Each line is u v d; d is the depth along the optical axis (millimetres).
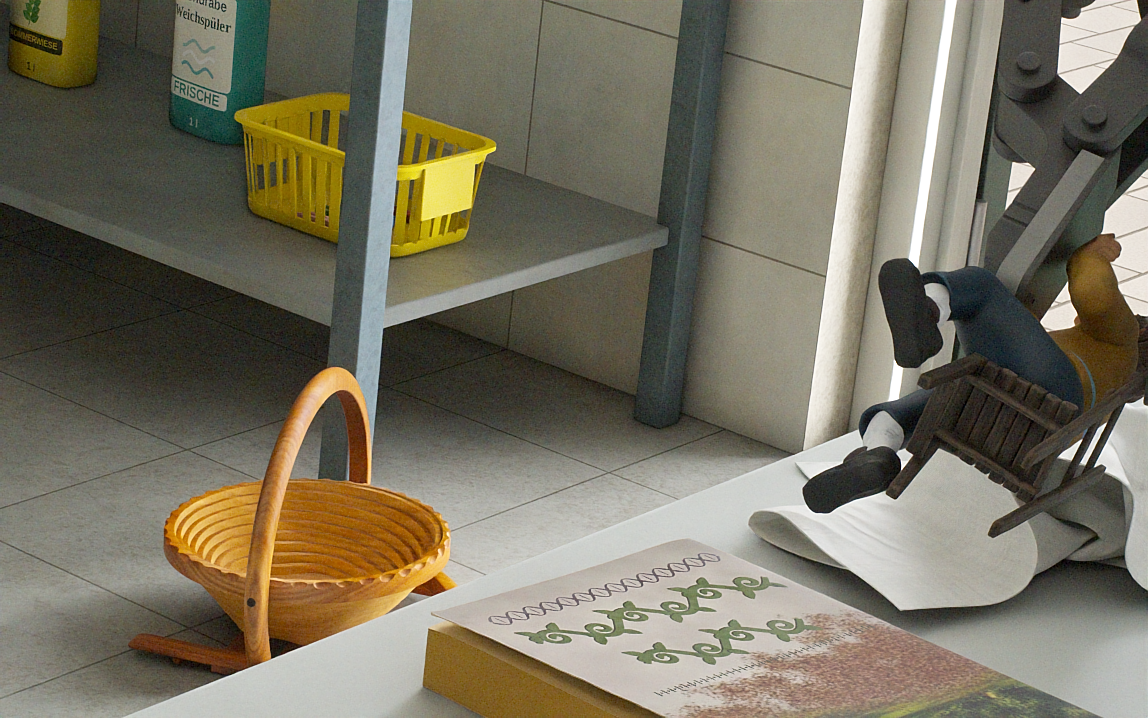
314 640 2899
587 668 858
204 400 3481
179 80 3606
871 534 1011
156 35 3969
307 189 3303
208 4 3552
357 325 3086
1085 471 660
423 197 3261
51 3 3702
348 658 903
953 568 995
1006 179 3573
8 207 4021
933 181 3459
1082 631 972
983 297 640
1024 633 966
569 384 3639
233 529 3000
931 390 653
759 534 1012
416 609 938
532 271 3305
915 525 1026
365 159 3038
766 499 1044
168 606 2989
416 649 913
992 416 637
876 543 1004
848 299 3482
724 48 3457
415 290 3198
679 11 3483
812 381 3473
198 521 2974
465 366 3659
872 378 3523
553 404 3576
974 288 638
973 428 640
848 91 3372
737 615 908
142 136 3588
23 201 3364
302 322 3740
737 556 998
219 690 877
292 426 2827
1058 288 676
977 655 948
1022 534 986
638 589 918
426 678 889
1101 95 679
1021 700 875
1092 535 1016
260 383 3545
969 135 3461
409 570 2862
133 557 3083
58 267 3832
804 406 3486
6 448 3301
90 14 3718
